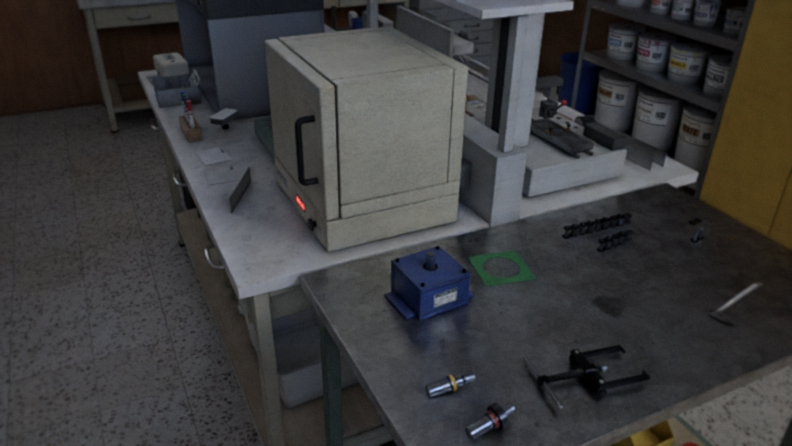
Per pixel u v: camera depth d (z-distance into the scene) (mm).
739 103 3346
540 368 1295
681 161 3942
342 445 1818
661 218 1826
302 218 1797
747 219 3448
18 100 4828
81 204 3689
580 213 1844
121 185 3898
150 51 5075
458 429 1157
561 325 1412
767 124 3231
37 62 4767
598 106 4488
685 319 1436
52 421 2316
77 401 2400
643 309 1465
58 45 4776
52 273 3102
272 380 1737
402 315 1427
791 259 1653
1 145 4377
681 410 1237
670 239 1729
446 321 1418
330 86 1430
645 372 1261
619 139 1971
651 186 2016
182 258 3229
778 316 1450
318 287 1520
